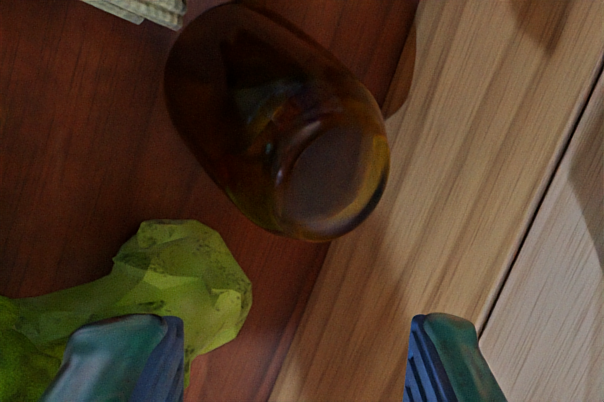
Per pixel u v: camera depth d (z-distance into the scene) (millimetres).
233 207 330
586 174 281
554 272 289
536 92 300
